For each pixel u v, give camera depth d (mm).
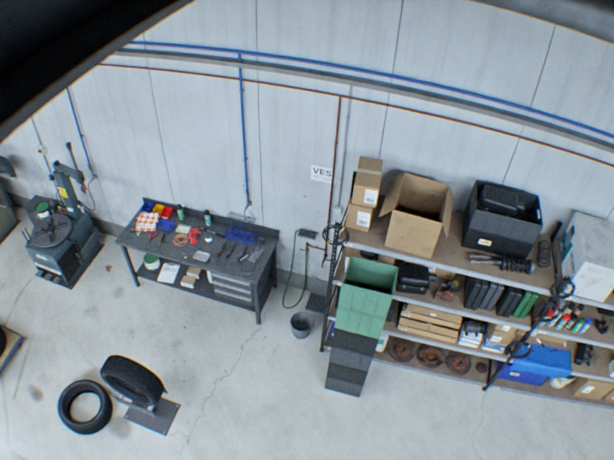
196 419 4490
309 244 5124
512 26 2830
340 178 4312
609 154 3205
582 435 4272
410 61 3307
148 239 5040
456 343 4385
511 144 3505
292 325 5270
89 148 5123
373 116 3758
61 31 471
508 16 2789
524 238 3486
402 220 3481
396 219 3496
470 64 3158
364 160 3788
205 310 5480
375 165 3745
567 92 3009
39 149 5335
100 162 5241
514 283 3496
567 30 2682
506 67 3069
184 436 4344
